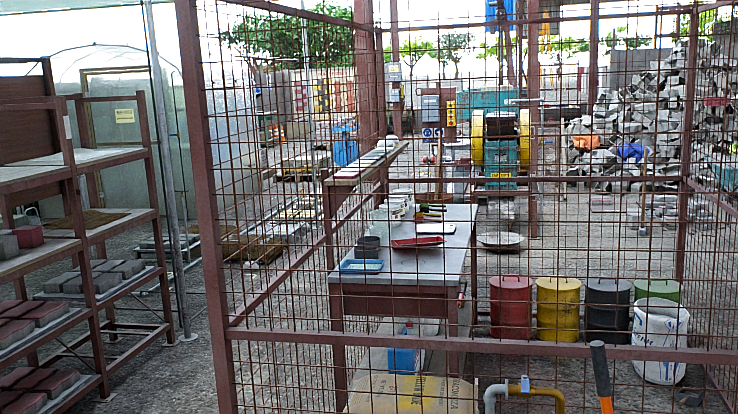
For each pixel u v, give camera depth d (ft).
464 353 11.437
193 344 14.136
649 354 5.404
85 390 11.288
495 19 50.482
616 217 23.454
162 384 12.357
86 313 11.312
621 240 20.496
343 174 9.515
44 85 15.978
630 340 13.267
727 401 10.354
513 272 17.904
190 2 5.606
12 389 10.859
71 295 12.014
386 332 12.510
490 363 12.556
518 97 39.110
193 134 5.852
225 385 6.387
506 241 20.409
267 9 7.458
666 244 19.828
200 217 6.027
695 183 12.194
